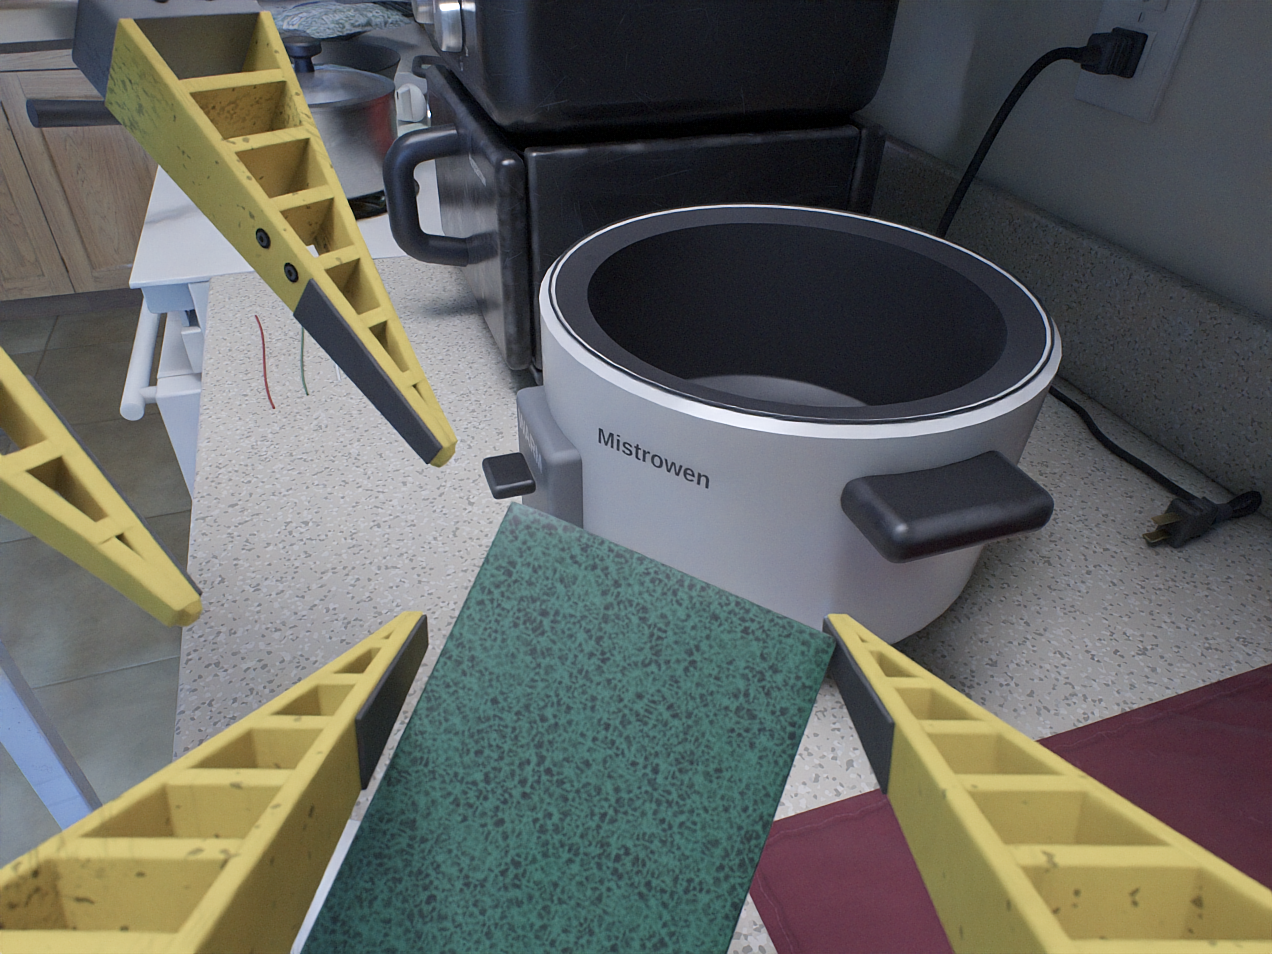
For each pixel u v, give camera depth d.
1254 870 0.335
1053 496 0.526
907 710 0.135
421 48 1.545
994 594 0.455
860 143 0.565
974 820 0.106
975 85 0.698
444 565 0.461
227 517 0.488
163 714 1.469
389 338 0.189
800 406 0.318
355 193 0.863
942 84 0.733
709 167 0.537
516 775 0.154
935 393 0.452
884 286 0.464
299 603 0.435
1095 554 0.484
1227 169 0.518
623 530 0.368
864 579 0.349
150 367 0.952
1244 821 0.351
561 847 0.151
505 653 0.159
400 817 0.151
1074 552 0.485
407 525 0.487
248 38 0.207
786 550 0.337
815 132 0.549
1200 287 0.541
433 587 0.447
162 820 0.115
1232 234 0.522
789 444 0.305
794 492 0.318
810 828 0.343
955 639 0.429
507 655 0.159
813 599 0.354
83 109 0.713
